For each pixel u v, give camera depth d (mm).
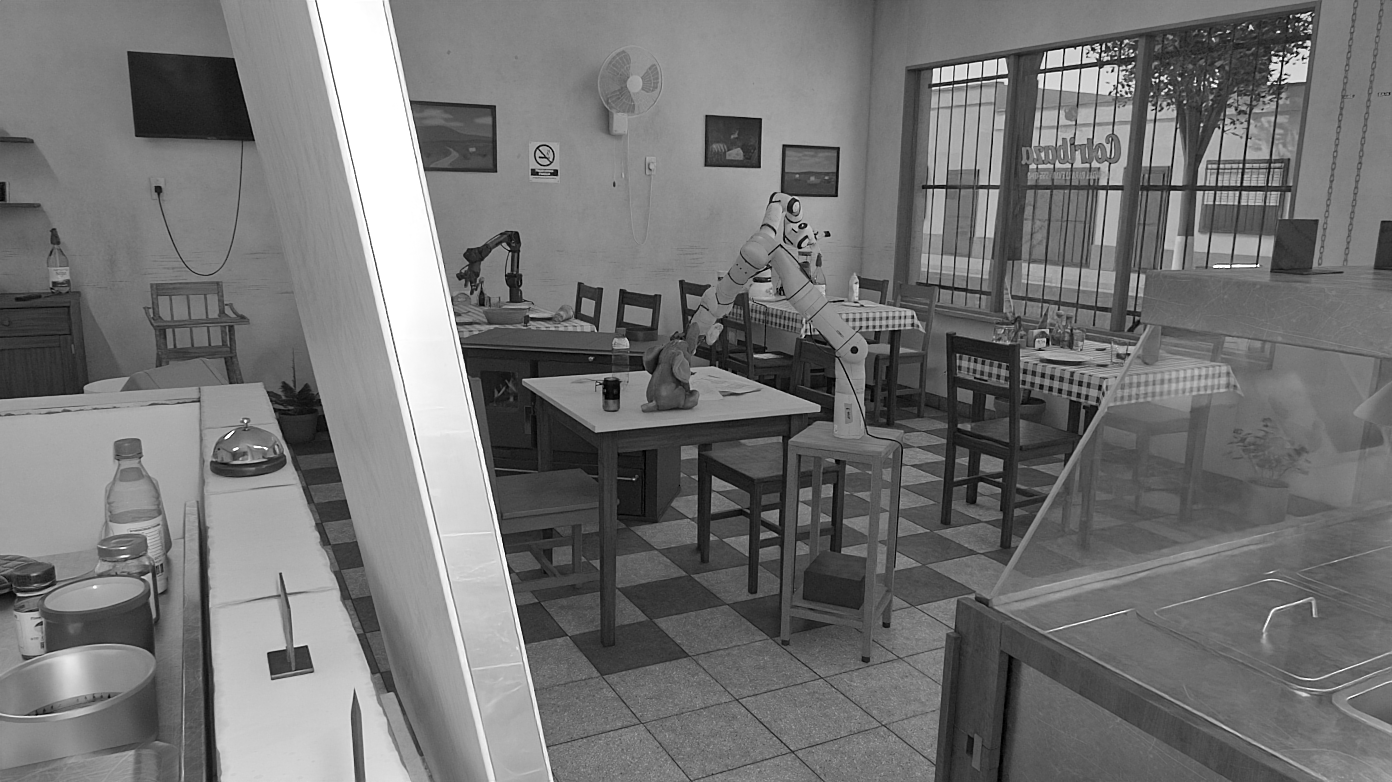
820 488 3311
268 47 562
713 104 6597
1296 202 4441
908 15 6712
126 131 5071
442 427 445
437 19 5679
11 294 4894
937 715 2738
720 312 3188
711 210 6743
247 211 5410
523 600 3461
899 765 2492
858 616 3039
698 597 3518
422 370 436
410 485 476
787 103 6858
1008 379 4294
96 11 4911
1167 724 1063
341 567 3726
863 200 7315
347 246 464
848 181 7220
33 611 1150
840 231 7272
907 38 6741
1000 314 6166
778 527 3686
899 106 6874
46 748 875
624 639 3173
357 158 406
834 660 3055
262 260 5493
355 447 704
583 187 6286
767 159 6870
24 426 1443
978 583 3692
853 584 3064
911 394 6992
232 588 813
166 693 1066
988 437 4123
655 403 3086
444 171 5864
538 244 6220
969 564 3884
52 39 4848
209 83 5096
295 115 524
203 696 949
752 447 3862
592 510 3160
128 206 5141
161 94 5014
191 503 1523
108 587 1129
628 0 6186
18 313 4608
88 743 890
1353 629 1270
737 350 6344
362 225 416
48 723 871
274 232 5495
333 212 480
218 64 5085
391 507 583
